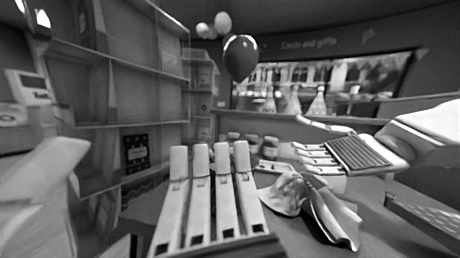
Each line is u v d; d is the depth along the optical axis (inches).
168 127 26.34
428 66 96.29
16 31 171.36
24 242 44.27
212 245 2.59
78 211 24.24
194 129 43.65
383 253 11.39
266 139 27.52
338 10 92.84
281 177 16.27
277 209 13.72
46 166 2.71
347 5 89.55
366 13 96.83
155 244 3.06
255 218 3.47
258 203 3.77
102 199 20.85
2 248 2.28
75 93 21.77
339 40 104.02
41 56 19.90
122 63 17.77
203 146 4.44
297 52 111.39
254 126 30.74
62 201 57.99
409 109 25.36
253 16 98.17
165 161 26.06
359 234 12.55
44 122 178.89
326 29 105.08
